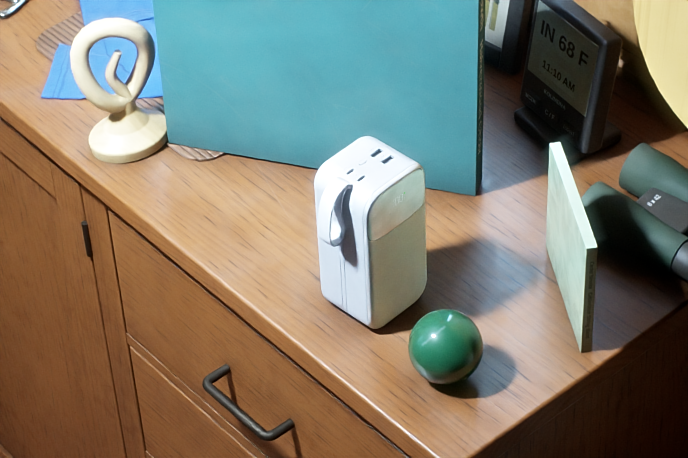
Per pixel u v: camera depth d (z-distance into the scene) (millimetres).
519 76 2072
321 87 1901
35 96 2086
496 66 2079
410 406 1736
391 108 1893
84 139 2029
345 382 1762
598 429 1842
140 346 2150
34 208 2226
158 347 2109
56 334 2364
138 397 2225
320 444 1904
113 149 1989
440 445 1701
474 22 1796
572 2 1928
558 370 1759
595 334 1790
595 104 1916
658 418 1914
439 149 1909
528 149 1985
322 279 1807
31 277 2339
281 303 1838
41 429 2581
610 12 2007
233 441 2069
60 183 2109
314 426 1895
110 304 2159
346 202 1713
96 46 2136
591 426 1830
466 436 1707
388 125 1908
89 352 2281
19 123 2072
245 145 1981
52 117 2058
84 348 2287
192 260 1891
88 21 2168
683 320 1825
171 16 1898
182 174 1981
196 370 2057
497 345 1786
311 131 1943
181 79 1948
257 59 1902
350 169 1723
